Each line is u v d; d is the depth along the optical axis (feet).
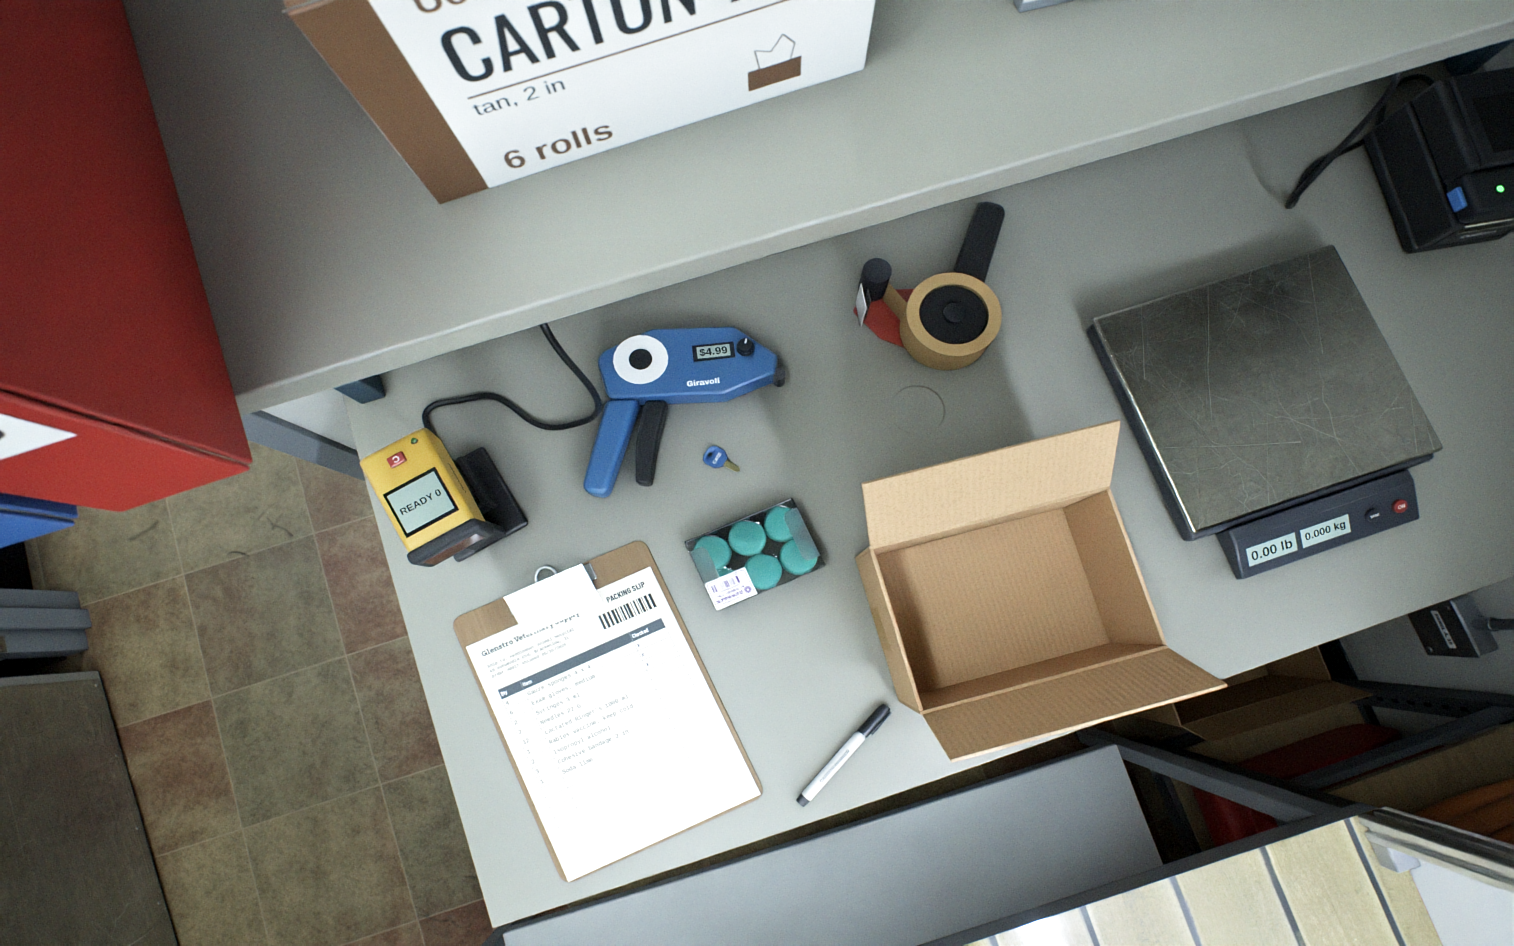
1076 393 2.971
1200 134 3.176
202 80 1.154
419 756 5.548
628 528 2.878
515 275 1.094
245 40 1.167
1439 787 3.880
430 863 5.414
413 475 2.373
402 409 2.963
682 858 2.666
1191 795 5.179
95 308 0.855
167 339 0.961
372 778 5.520
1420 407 2.817
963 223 3.102
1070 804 4.778
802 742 2.737
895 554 2.845
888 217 1.164
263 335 1.079
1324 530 2.784
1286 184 3.134
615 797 2.690
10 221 0.783
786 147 1.130
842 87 1.149
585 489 2.808
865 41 1.094
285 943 5.317
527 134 1.042
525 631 2.787
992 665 2.771
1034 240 3.088
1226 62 1.157
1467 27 1.168
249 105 1.146
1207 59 1.158
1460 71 3.179
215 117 1.142
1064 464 2.368
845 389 2.974
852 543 2.866
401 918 5.347
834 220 1.120
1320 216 3.108
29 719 4.962
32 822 4.701
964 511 2.417
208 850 5.430
